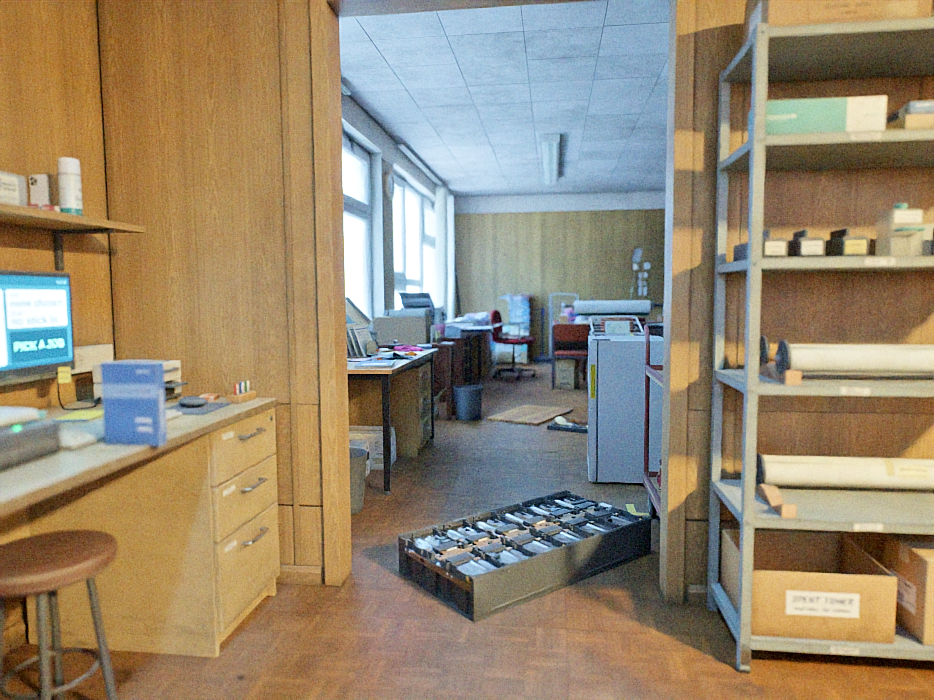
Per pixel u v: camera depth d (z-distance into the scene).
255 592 2.193
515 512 2.885
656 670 1.895
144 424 1.588
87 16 2.369
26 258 2.098
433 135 6.709
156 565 1.982
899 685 1.814
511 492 3.625
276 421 2.456
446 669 1.908
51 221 1.970
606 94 5.382
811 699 1.754
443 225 9.332
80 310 2.339
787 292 2.180
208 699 1.774
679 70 2.156
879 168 2.112
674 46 2.173
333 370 2.398
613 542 2.598
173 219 2.447
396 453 4.445
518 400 6.823
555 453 4.516
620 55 4.514
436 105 5.662
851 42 1.781
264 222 2.401
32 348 1.923
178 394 2.345
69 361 2.071
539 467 4.150
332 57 2.357
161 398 1.593
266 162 2.381
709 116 2.167
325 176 2.343
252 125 2.377
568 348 8.008
